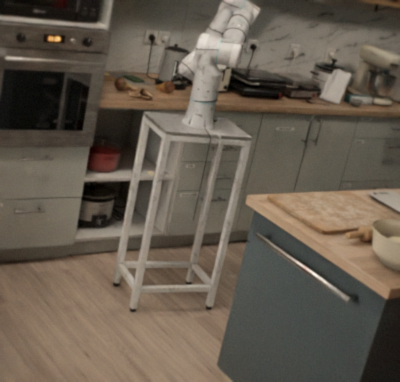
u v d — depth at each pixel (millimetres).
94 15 3886
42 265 4263
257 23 5190
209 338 3913
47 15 3755
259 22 5195
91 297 4051
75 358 3509
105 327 3807
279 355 3108
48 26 3754
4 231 4062
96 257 4488
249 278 3240
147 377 3488
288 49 5420
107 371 3467
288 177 5067
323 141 5116
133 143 4930
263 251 3164
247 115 4681
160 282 4365
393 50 5991
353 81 5883
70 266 4320
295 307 3026
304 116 4938
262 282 3176
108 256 4532
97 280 4235
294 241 3018
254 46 5204
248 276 3245
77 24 3861
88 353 3568
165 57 4600
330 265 2869
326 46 5601
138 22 4705
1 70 3689
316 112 4953
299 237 2951
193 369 3624
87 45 3859
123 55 4737
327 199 3277
